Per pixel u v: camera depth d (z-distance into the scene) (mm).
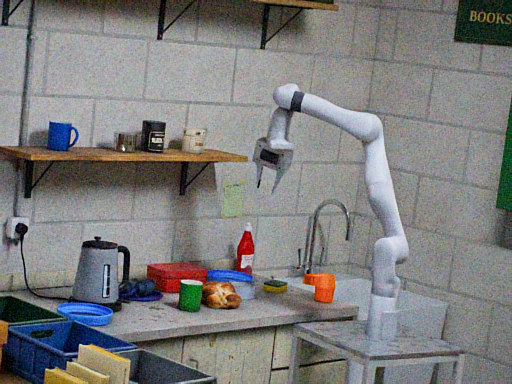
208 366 4353
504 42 5046
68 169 4545
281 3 4730
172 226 4936
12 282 4428
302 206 5422
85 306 4222
